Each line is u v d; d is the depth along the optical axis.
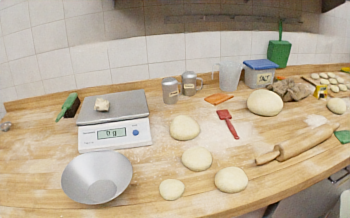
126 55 1.063
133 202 0.532
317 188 0.667
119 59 1.065
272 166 0.617
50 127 0.871
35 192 0.532
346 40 1.314
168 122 0.884
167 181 0.560
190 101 1.038
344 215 0.869
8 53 0.892
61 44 0.958
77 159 0.589
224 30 1.105
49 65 0.988
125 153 0.719
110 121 0.783
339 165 0.582
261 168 0.616
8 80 0.955
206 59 1.162
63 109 0.881
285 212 0.679
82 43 0.983
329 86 1.075
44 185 0.564
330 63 1.354
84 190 0.548
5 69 0.923
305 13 1.142
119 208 0.512
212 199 0.532
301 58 1.292
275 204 0.642
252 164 0.637
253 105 0.885
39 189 0.547
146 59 1.095
